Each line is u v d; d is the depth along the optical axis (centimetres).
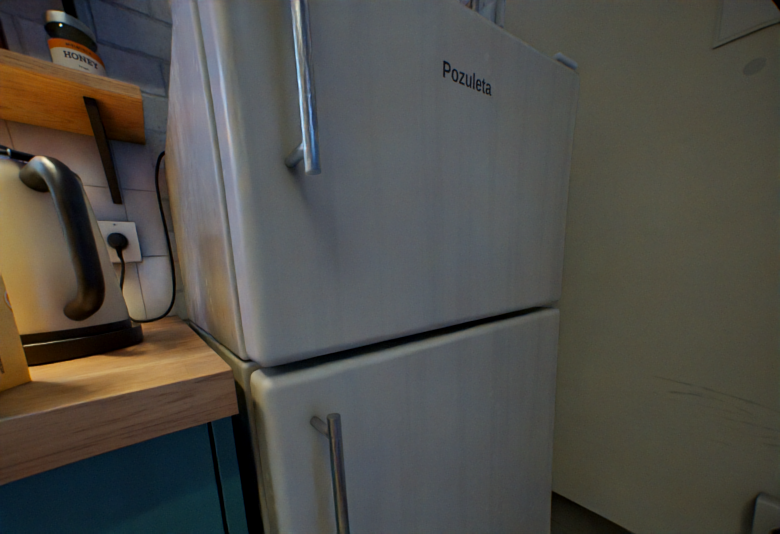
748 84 51.0
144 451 25.5
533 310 51.3
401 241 31.5
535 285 47.1
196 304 55.6
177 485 27.2
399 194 30.7
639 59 60.0
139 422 21.6
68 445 19.7
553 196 46.8
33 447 18.9
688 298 58.7
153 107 69.9
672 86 57.2
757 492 56.6
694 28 54.6
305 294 26.4
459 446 41.2
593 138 66.4
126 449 24.8
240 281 25.9
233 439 29.5
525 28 74.3
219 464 29.0
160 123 70.9
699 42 54.4
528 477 53.3
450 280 36.3
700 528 63.1
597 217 67.5
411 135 30.6
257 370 29.1
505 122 38.4
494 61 35.9
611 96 63.5
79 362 31.5
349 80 26.3
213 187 29.2
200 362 27.7
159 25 69.2
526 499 53.7
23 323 31.5
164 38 69.9
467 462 42.7
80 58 52.1
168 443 26.4
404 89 29.5
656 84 58.6
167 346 36.6
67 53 51.3
